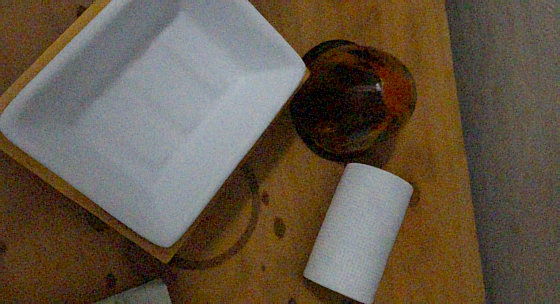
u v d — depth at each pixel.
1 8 0.210
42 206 0.220
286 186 0.282
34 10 0.216
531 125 0.328
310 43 0.288
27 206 0.217
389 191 0.265
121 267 0.238
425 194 0.338
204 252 0.259
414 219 0.333
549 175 0.325
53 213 0.222
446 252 0.349
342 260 0.257
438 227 0.345
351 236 0.260
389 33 0.318
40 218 0.220
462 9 0.356
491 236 0.381
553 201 0.327
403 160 0.327
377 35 0.313
